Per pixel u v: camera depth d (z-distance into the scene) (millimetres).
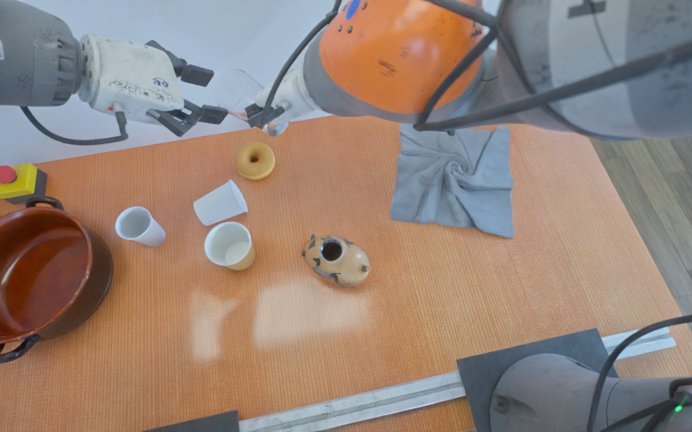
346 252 715
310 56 391
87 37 415
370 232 826
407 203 847
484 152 888
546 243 821
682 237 1575
